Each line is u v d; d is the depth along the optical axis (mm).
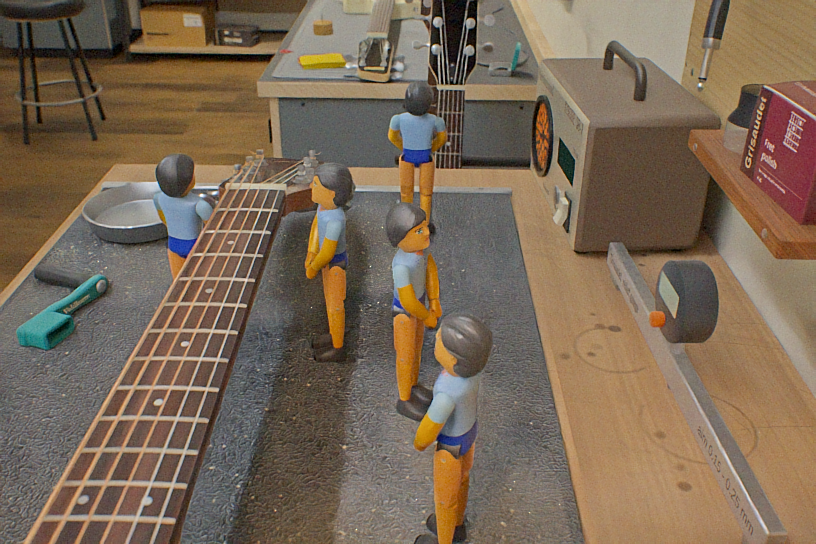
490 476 498
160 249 750
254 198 572
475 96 1658
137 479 336
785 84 504
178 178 547
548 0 1861
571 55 1562
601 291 703
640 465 516
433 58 1242
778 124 485
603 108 708
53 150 3493
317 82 1652
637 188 719
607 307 680
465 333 373
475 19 1229
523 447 521
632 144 698
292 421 541
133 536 310
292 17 4982
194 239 575
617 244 706
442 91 1249
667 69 949
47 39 4674
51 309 629
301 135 1716
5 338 622
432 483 492
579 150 710
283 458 510
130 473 339
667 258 756
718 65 741
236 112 3954
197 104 4055
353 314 656
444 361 382
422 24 2089
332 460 509
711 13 579
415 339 519
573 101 733
